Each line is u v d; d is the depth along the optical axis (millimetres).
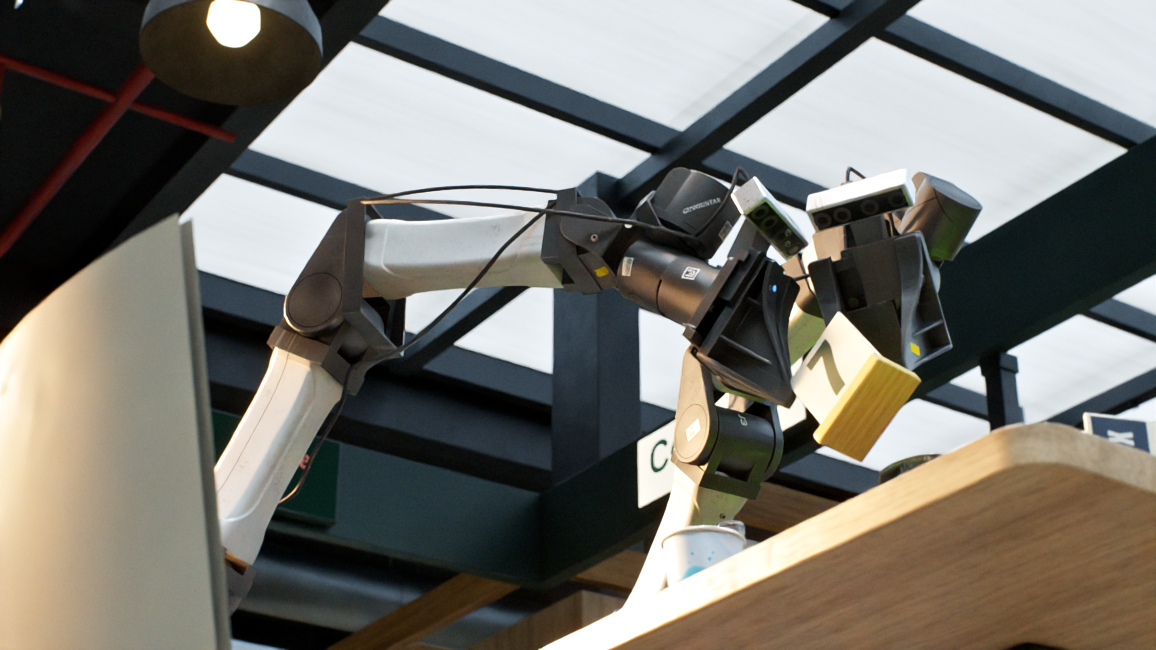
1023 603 1302
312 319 1761
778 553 1254
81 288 1072
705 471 1915
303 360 1762
